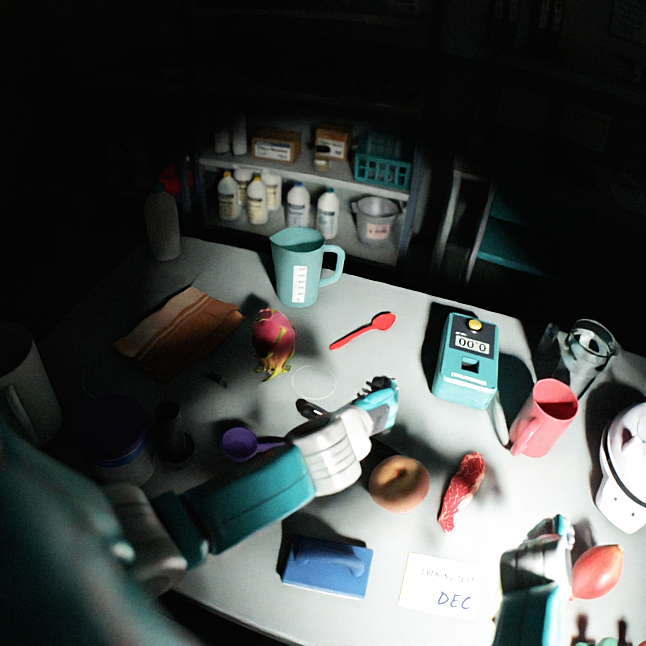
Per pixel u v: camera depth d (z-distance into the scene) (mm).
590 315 1716
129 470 594
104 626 69
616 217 1419
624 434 507
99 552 97
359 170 2201
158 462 660
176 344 838
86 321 905
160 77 2349
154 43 2543
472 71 1879
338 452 391
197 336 845
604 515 497
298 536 540
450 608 454
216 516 342
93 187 2849
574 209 1352
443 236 1905
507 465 596
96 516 251
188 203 2598
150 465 630
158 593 310
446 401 701
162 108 2832
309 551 491
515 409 670
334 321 863
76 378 793
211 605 497
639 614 366
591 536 479
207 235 2751
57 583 71
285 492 368
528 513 531
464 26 1765
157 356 814
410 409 697
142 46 2588
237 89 2073
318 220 2442
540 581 276
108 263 2600
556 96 1728
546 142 1788
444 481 594
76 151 3390
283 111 2495
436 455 628
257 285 958
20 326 653
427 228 2512
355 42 2071
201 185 2519
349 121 2355
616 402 642
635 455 475
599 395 661
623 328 1650
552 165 1624
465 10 1715
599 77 1414
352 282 947
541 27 1439
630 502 466
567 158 1578
